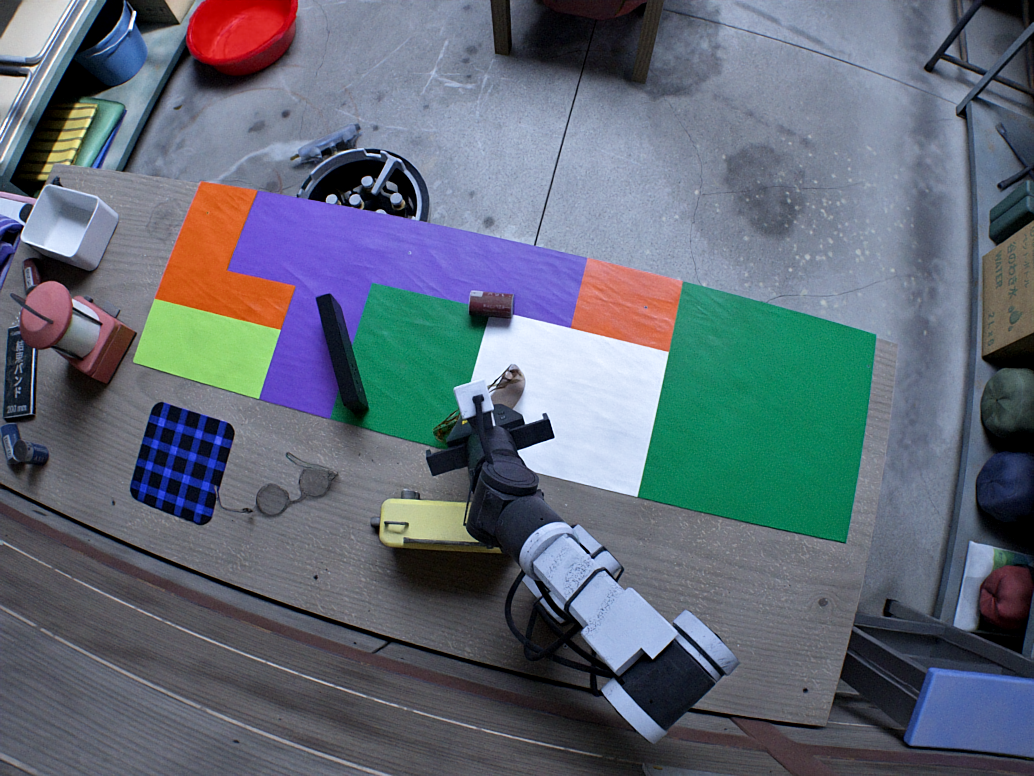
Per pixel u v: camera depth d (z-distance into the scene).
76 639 0.454
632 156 1.896
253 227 1.002
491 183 1.885
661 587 0.879
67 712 0.329
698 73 1.958
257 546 0.900
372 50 2.001
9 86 1.428
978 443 1.595
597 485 0.908
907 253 1.820
